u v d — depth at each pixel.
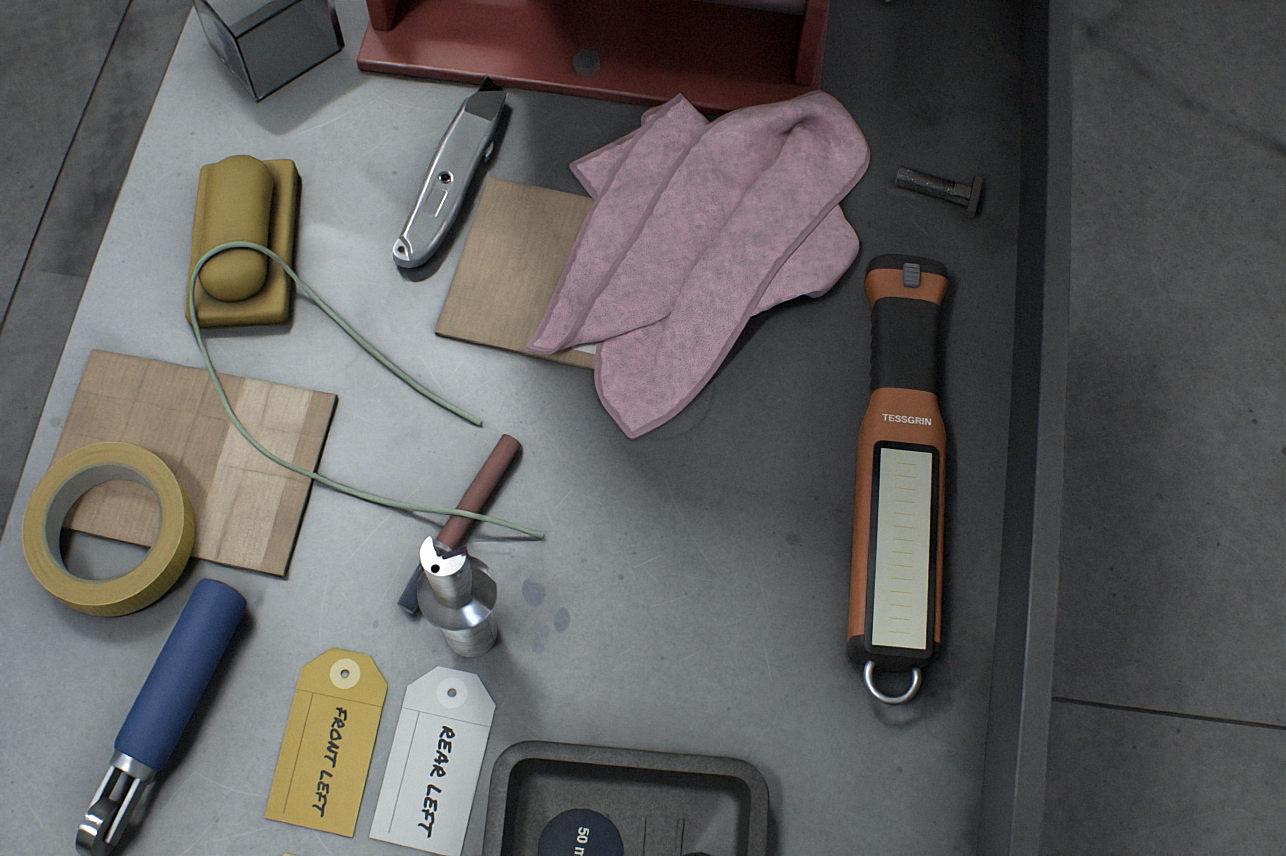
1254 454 1.885
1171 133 2.095
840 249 0.952
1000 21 1.063
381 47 1.025
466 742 0.838
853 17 1.060
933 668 0.863
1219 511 1.851
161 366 0.928
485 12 1.040
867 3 1.066
